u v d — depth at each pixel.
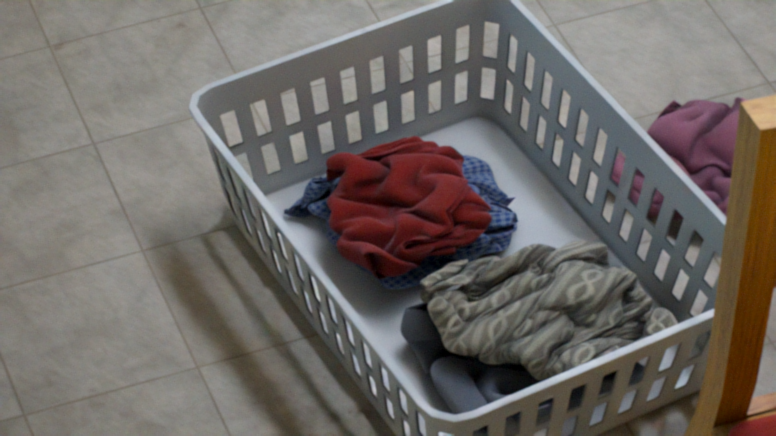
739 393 1.603
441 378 2.094
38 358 2.189
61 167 2.358
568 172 2.274
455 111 2.363
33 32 2.497
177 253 2.276
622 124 2.066
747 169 1.352
